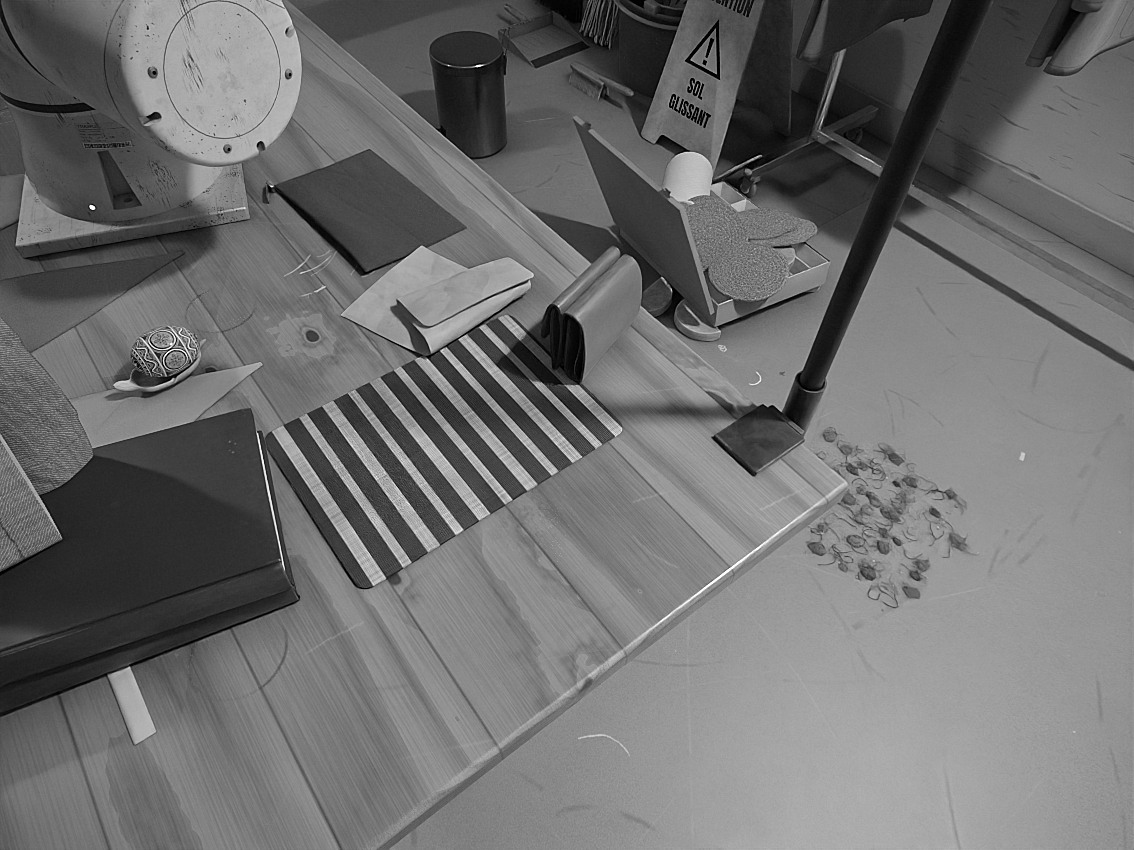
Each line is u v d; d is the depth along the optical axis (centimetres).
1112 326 184.3
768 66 220.0
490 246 82.6
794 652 133.2
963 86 207.8
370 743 50.7
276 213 85.6
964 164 216.3
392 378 70.3
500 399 68.9
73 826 47.6
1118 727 126.5
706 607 138.1
